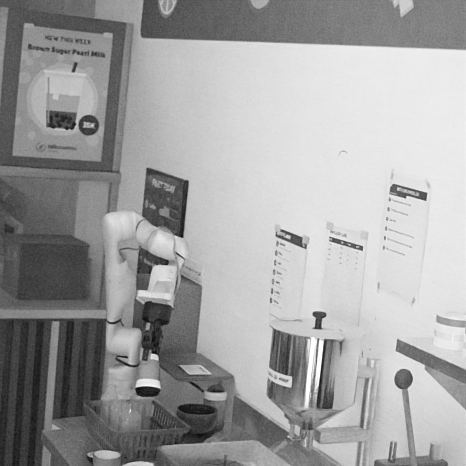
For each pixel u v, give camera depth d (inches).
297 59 133.12
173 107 166.78
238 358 143.35
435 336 96.18
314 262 127.21
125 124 185.13
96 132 183.49
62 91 179.67
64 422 141.68
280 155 135.72
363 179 118.86
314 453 123.44
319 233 126.51
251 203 142.05
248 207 142.76
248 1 145.74
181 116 163.85
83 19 179.76
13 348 180.36
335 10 125.72
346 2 123.68
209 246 152.82
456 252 104.05
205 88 156.64
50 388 184.15
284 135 135.06
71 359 185.61
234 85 148.26
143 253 172.75
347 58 122.97
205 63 157.10
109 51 182.67
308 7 131.31
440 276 106.05
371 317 116.24
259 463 124.91
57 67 178.71
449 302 104.62
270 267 136.65
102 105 183.36
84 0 208.88
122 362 139.78
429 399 106.65
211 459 123.66
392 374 112.35
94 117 182.97
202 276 153.77
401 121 113.07
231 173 147.71
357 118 120.52
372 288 116.33
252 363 139.78
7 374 180.15
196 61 159.98
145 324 117.65
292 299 130.90
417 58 111.11
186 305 153.14
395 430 111.42
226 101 150.23
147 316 119.31
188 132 161.22
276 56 137.96
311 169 128.83
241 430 139.04
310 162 129.11
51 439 126.94
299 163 131.42
